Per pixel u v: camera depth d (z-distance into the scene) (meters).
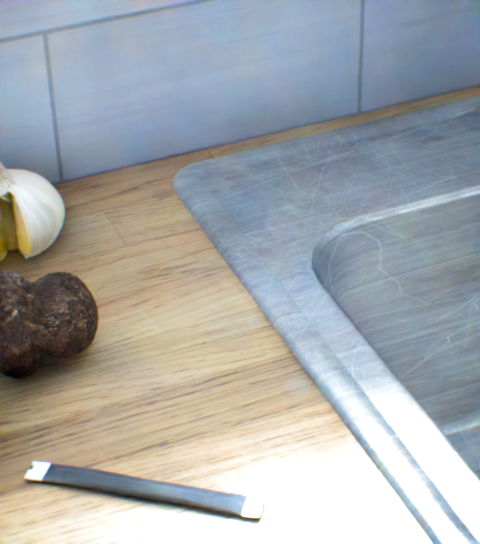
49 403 0.708
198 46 0.860
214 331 0.752
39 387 0.718
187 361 0.733
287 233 0.821
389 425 0.686
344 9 0.887
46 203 0.795
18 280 0.712
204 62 0.868
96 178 0.878
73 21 0.819
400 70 0.929
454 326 0.901
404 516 0.641
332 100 0.921
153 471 0.668
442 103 0.945
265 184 0.864
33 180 0.801
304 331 0.744
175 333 0.752
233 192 0.857
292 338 0.741
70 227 0.835
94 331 0.718
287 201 0.848
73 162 0.870
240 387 0.715
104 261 0.806
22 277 0.723
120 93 0.857
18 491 0.659
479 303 0.900
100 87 0.849
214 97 0.884
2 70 0.818
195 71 0.869
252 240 0.816
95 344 0.746
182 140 0.892
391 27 0.908
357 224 0.832
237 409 0.702
